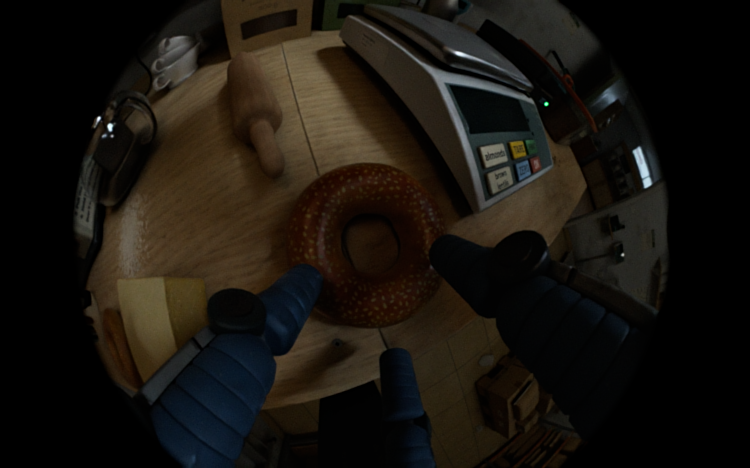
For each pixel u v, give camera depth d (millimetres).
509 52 159
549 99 188
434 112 116
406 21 90
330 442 194
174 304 60
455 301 135
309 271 66
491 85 121
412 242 110
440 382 953
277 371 98
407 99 133
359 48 143
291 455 509
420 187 112
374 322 92
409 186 108
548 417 860
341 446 182
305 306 51
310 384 101
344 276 93
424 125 133
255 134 101
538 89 168
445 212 150
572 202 237
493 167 123
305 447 573
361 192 104
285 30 150
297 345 106
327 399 353
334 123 147
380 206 113
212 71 136
